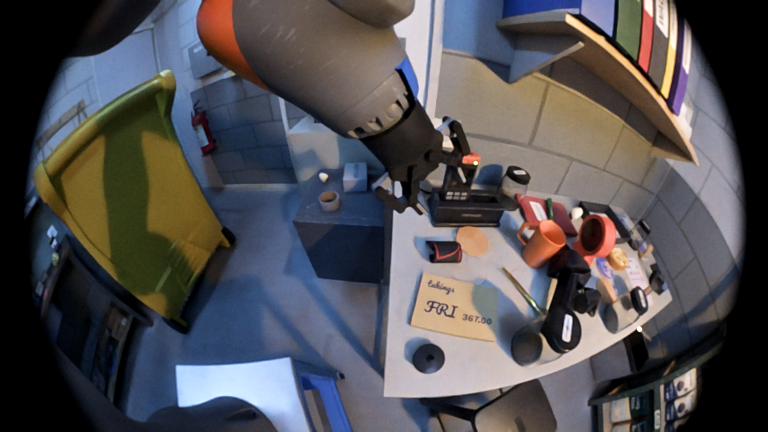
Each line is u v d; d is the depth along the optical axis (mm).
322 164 1130
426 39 358
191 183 849
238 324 922
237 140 1447
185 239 854
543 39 220
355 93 126
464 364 277
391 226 818
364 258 997
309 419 276
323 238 907
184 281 806
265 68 93
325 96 125
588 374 618
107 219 317
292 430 237
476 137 534
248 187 1813
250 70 95
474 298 355
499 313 339
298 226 861
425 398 700
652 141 325
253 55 81
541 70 352
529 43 267
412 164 236
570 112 409
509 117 472
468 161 402
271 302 1052
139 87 327
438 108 486
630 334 512
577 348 253
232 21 57
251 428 188
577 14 95
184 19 530
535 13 162
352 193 969
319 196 876
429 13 308
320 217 853
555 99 398
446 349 298
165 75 398
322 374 530
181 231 821
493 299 351
